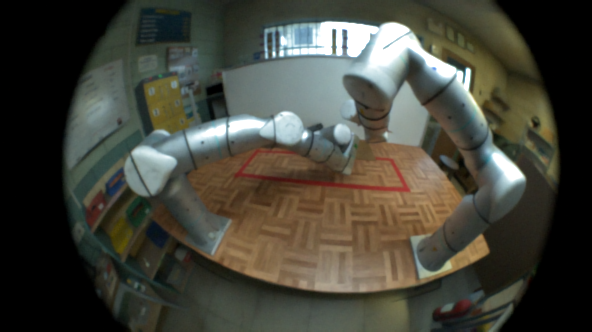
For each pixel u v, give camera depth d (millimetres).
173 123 758
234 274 861
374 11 867
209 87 1189
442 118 180
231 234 466
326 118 1125
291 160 907
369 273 348
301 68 911
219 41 1151
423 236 406
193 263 799
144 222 428
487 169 149
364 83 177
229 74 965
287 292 792
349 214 558
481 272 336
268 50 1287
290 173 795
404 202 587
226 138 283
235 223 511
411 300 595
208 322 427
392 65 157
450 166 1031
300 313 651
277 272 364
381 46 154
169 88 622
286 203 614
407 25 866
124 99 309
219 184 709
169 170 206
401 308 566
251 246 435
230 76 976
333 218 546
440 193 604
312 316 631
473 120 132
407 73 176
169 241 614
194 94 1090
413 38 139
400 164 859
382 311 592
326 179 749
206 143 255
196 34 756
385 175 766
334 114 1095
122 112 326
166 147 197
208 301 590
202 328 355
